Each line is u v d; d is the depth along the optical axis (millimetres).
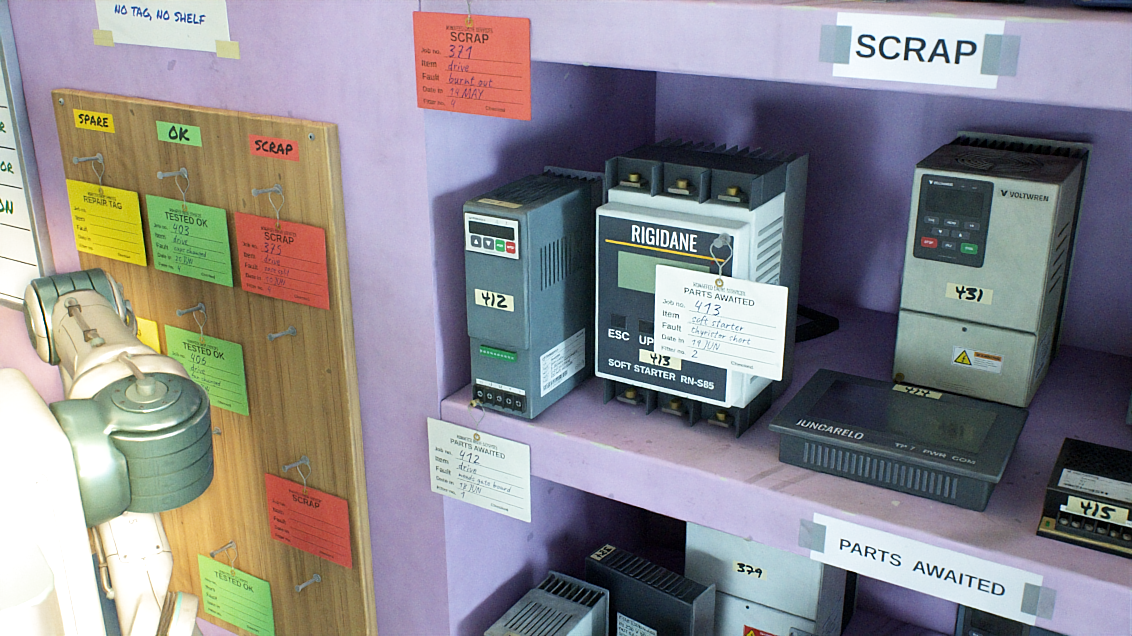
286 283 1242
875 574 996
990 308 1149
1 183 1492
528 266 1099
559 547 1523
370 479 1312
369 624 1373
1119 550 923
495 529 1368
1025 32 796
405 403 1242
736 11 902
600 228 1105
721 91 1467
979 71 819
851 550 1002
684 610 1350
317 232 1194
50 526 830
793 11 878
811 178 1440
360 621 1373
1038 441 1111
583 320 1215
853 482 1041
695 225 1049
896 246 1409
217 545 1483
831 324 1377
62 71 1374
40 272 1503
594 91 1376
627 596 1407
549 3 990
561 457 1148
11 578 743
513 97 1036
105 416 920
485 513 1341
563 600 1364
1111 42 770
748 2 904
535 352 1138
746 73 914
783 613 1418
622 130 1455
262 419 1350
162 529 1163
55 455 819
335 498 1316
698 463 1078
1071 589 907
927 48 833
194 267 1317
